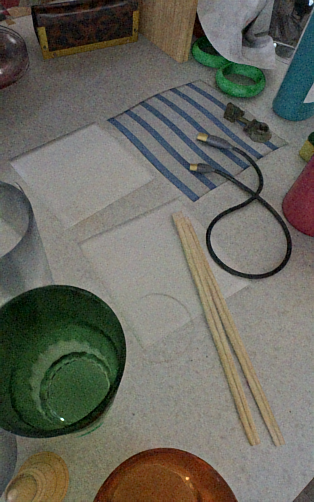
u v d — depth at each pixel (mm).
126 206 368
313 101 438
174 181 390
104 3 492
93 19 495
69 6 476
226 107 444
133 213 364
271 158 424
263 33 595
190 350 288
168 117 453
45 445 245
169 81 499
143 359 282
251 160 406
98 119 443
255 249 348
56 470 227
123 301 308
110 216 360
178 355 285
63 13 475
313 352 294
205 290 310
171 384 273
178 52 514
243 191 391
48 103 454
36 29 498
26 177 381
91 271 323
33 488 180
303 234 363
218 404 267
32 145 410
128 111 454
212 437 254
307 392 276
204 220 364
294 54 412
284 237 359
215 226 361
